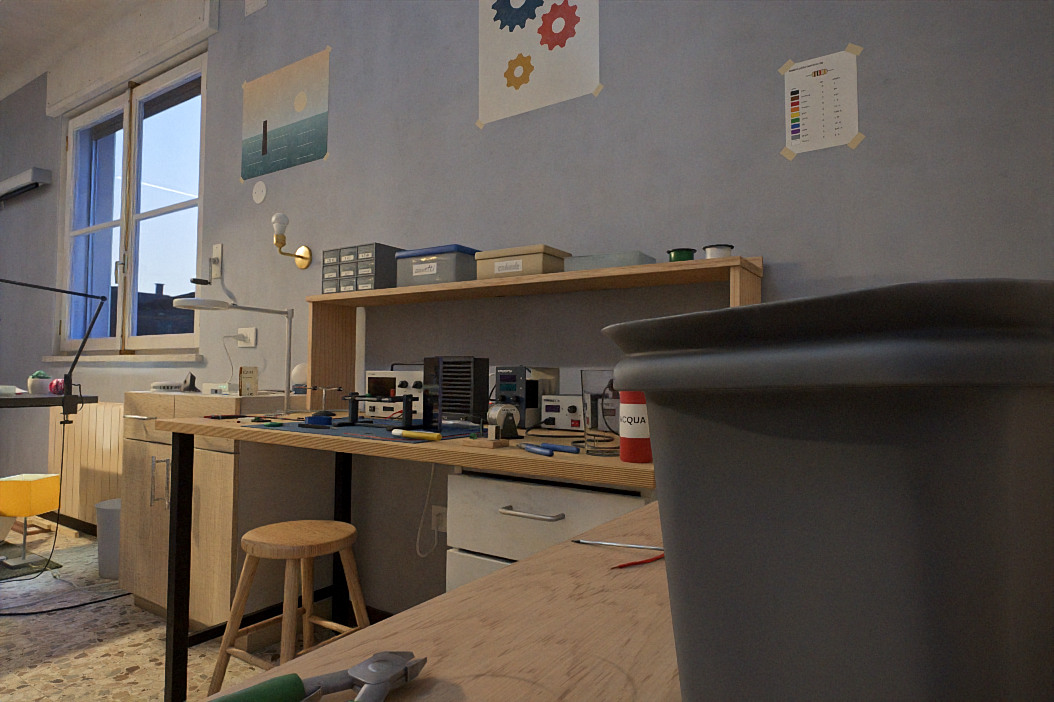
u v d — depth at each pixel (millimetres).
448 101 2009
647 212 1615
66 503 3196
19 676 1770
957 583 137
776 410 165
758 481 173
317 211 2356
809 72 1408
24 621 2153
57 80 3623
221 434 1466
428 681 247
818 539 160
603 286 1598
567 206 1749
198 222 2872
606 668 260
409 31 2117
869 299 136
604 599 339
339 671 236
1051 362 128
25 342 3893
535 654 272
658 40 1614
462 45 1984
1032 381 127
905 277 1292
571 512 964
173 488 1634
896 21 1317
